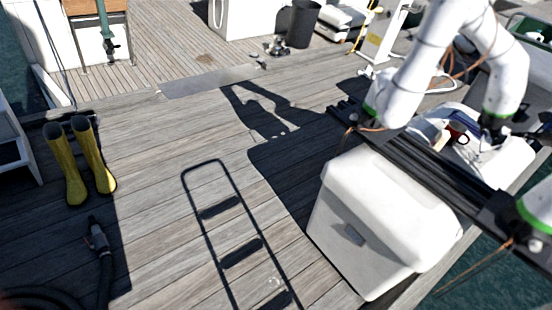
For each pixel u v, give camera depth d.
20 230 1.436
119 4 2.218
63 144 1.469
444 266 1.532
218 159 1.958
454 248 1.621
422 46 0.887
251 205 1.731
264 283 1.416
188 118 2.216
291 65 3.041
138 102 2.270
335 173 1.226
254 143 2.117
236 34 3.258
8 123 1.528
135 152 1.903
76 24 2.290
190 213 1.637
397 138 1.292
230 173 1.885
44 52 2.282
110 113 2.139
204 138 2.084
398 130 1.326
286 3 3.391
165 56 2.829
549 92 1.515
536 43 2.683
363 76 3.090
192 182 1.793
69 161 1.538
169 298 1.311
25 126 1.884
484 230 1.027
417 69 0.927
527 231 0.935
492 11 0.958
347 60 3.314
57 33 2.253
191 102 2.362
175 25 3.363
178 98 2.381
